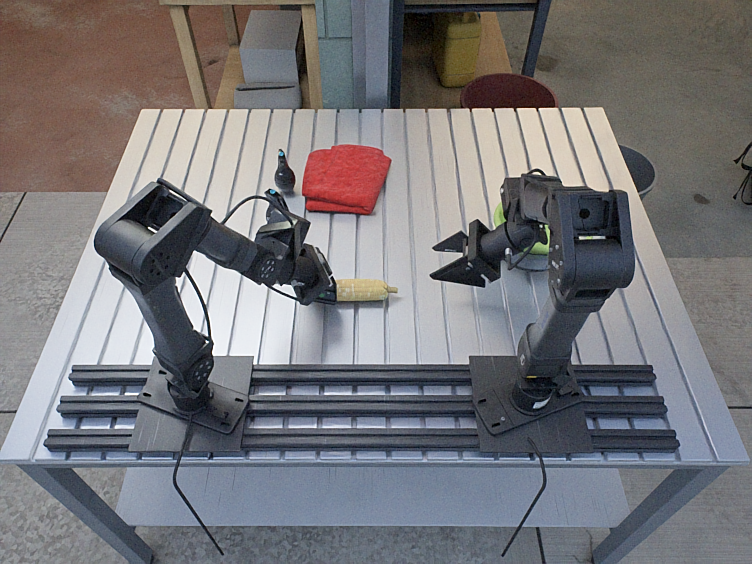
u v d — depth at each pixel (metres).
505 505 1.482
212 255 0.872
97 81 3.097
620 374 1.086
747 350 2.038
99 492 1.748
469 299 1.235
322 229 1.366
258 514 1.473
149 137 1.585
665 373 1.122
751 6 3.528
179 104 2.967
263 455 1.026
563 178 1.470
